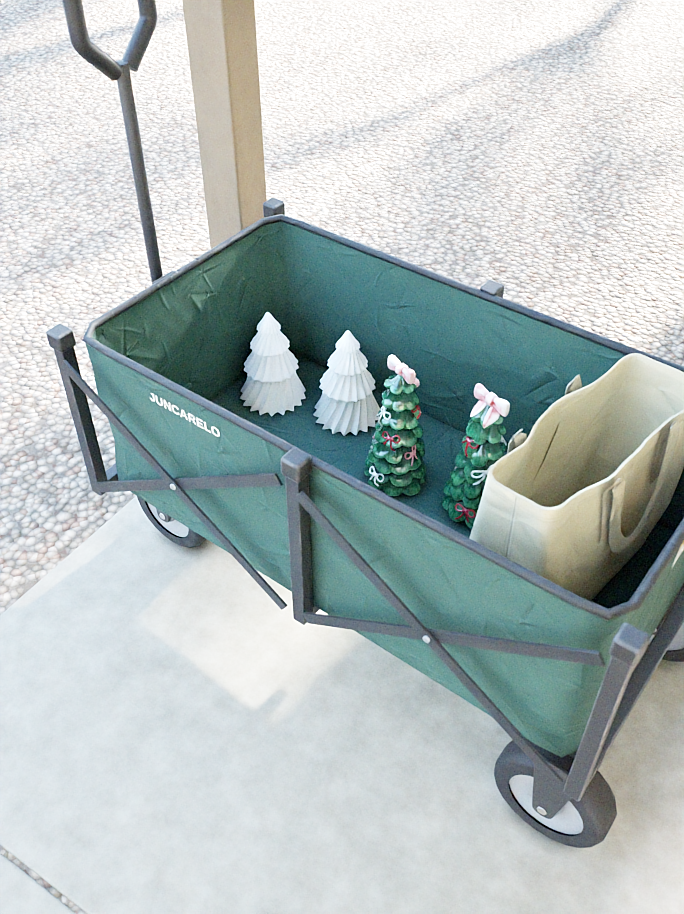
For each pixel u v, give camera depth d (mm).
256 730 1423
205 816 1324
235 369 1646
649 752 1397
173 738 1414
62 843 1297
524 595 1001
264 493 1227
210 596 1614
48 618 1580
